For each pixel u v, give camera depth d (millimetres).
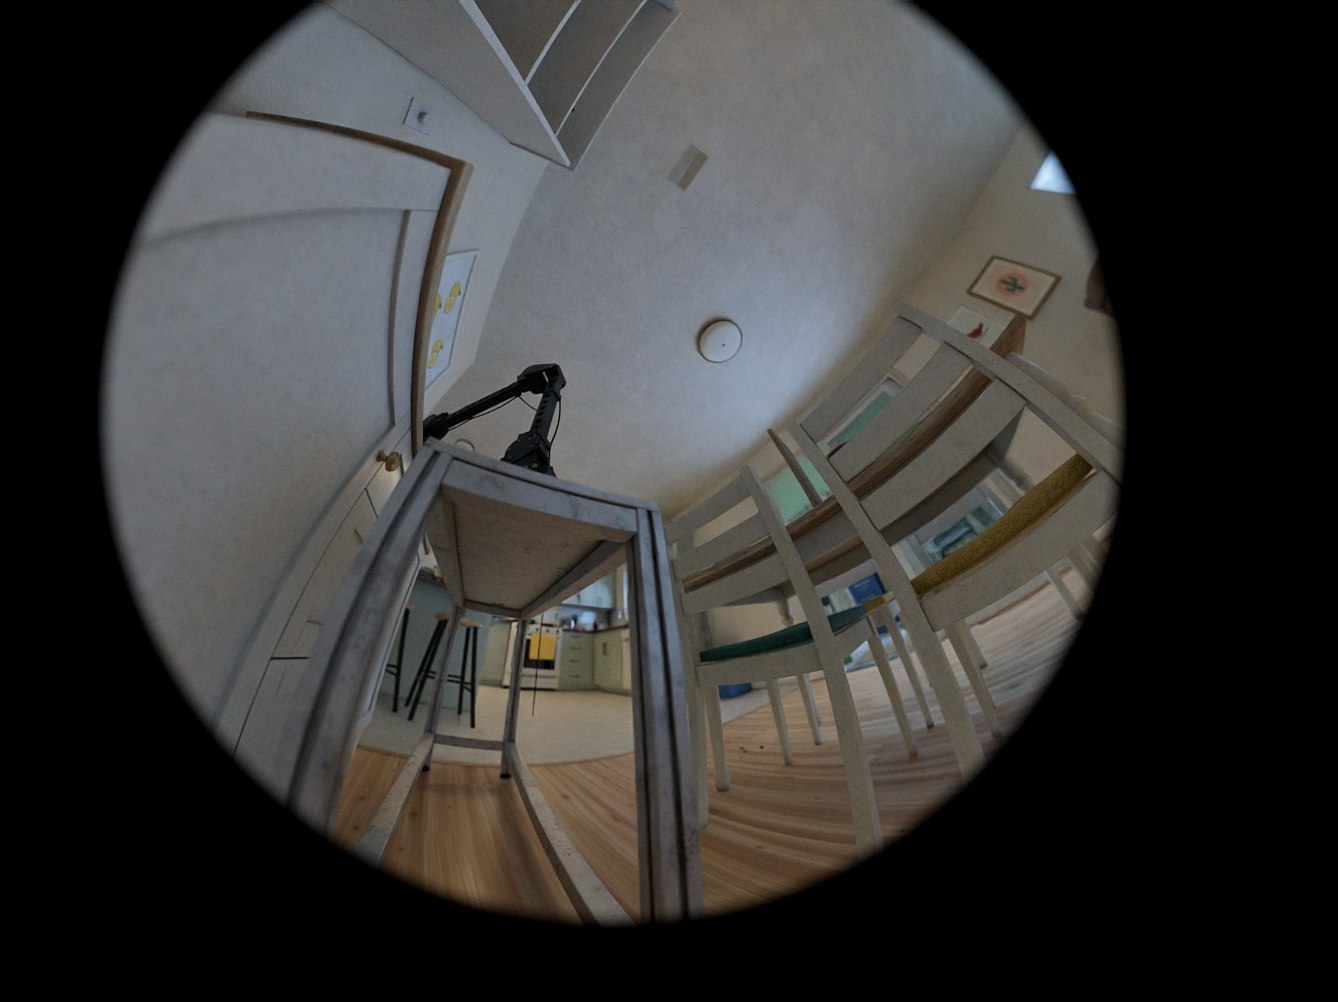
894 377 1653
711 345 1971
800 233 1431
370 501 319
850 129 866
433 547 361
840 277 1604
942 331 289
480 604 840
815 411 546
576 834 189
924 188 964
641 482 3209
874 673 795
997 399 193
